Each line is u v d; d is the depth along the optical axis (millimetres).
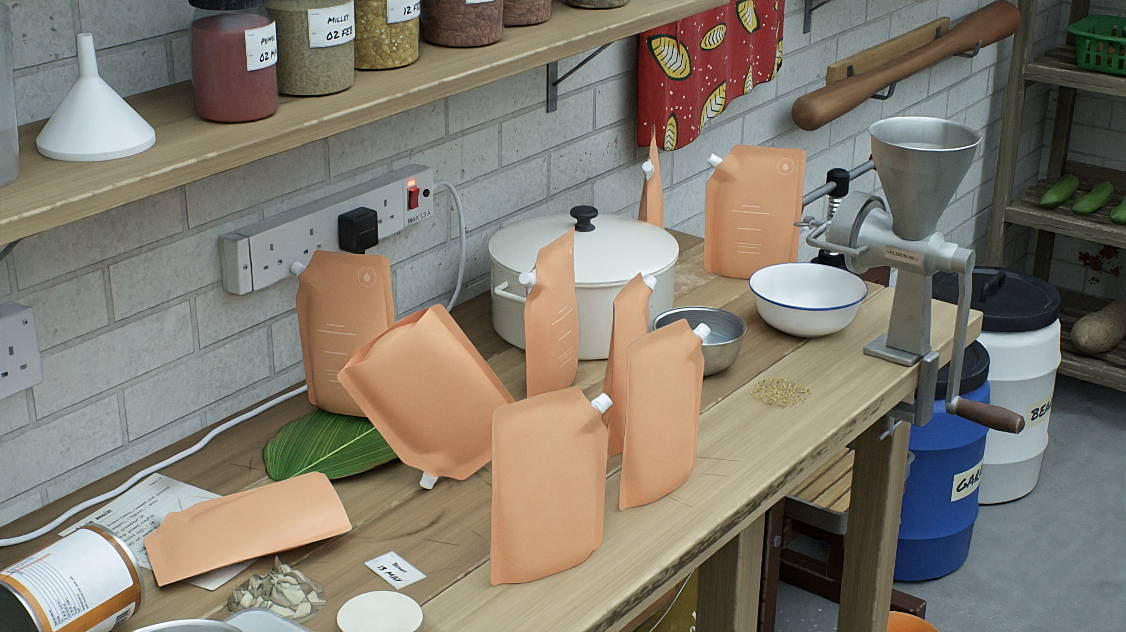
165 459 1783
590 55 2184
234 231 1811
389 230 1991
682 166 2603
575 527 1563
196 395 1835
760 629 2749
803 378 1990
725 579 1945
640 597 1569
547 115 2258
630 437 1654
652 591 1587
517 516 1523
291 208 1884
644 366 1637
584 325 2006
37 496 1682
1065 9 3902
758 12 2556
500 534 1532
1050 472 3545
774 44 2609
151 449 1799
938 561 3109
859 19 2999
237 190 1805
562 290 1895
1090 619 3022
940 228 3618
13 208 1327
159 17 1651
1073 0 3825
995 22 3308
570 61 2270
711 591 1965
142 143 1468
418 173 2010
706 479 1754
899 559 3096
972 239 3808
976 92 3584
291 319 1933
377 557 1598
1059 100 3927
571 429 1530
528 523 1529
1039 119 3981
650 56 2350
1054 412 3816
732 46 2509
